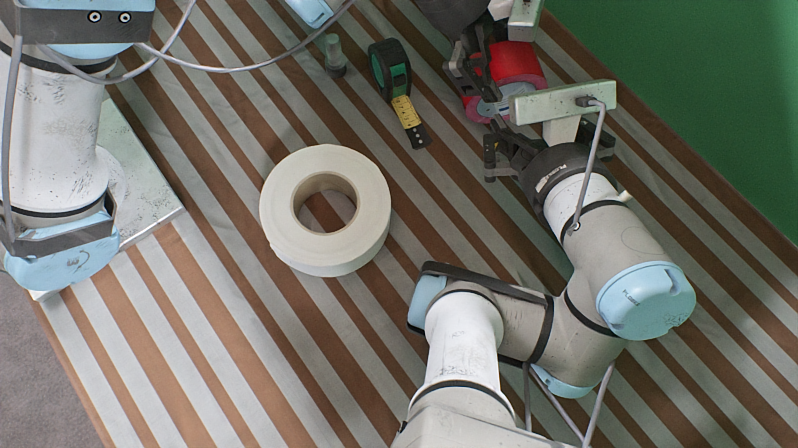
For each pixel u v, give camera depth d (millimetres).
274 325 593
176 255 619
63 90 334
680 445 557
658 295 334
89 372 572
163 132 675
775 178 605
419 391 290
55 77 320
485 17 550
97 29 299
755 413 570
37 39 279
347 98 698
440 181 658
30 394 1411
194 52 719
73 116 354
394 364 581
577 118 449
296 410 562
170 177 654
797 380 583
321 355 583
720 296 614
